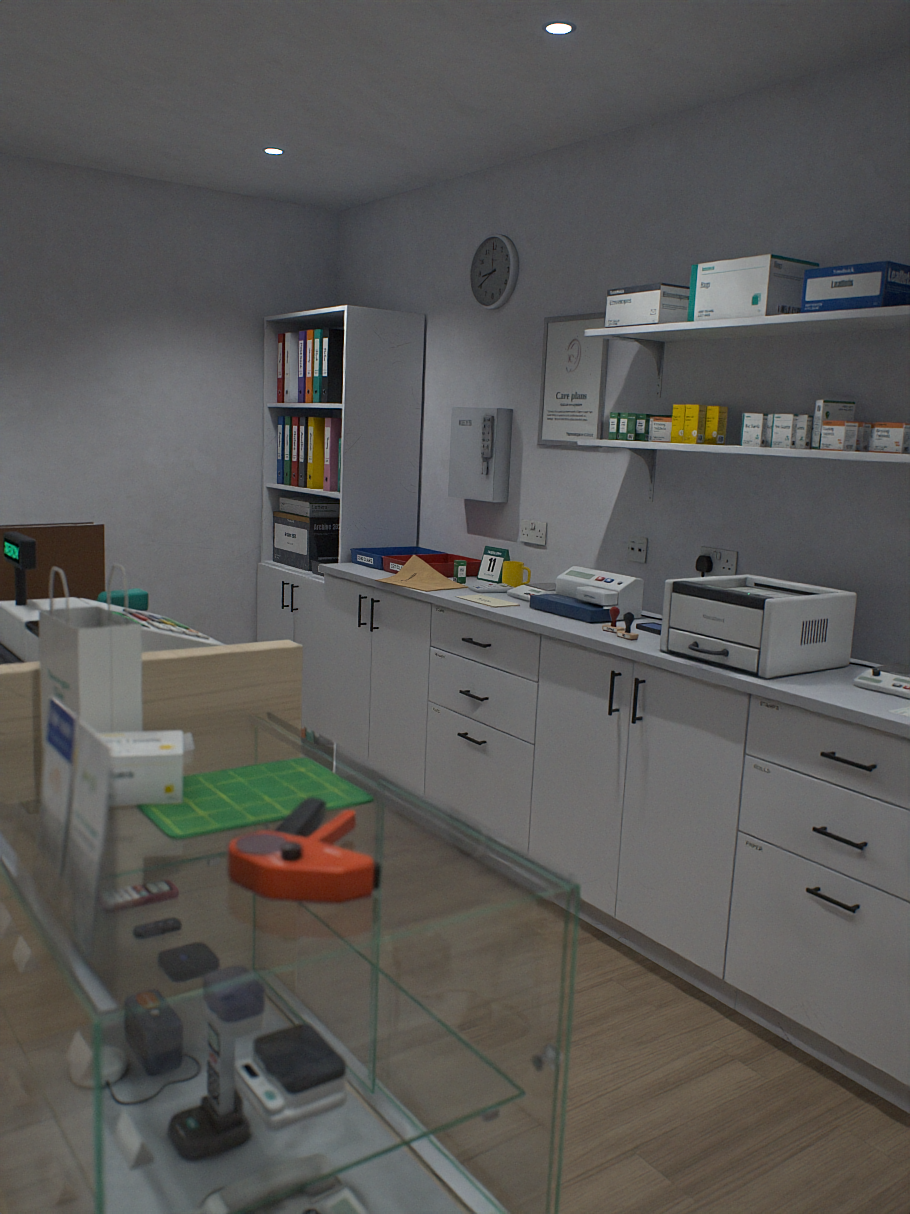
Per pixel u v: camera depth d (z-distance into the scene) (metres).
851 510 2.871
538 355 3.902
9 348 4.303
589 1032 2.625
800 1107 2.365
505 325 4.050
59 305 4.386
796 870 2.497
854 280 2.556
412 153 3.915
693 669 2.696
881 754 2.293
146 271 4.567
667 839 2.836
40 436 4.428
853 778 2.354
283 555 4.953
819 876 2.445
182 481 4.814
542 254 3.848
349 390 4.321
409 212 4.541
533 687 3.266
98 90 3.316
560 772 3.185
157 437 4.714
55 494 4.502
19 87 3.320
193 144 3.921
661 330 3.051
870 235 2.774
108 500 4.635
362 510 4.450
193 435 4.808
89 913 1.019
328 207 4.958
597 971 2.926
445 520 4.464
